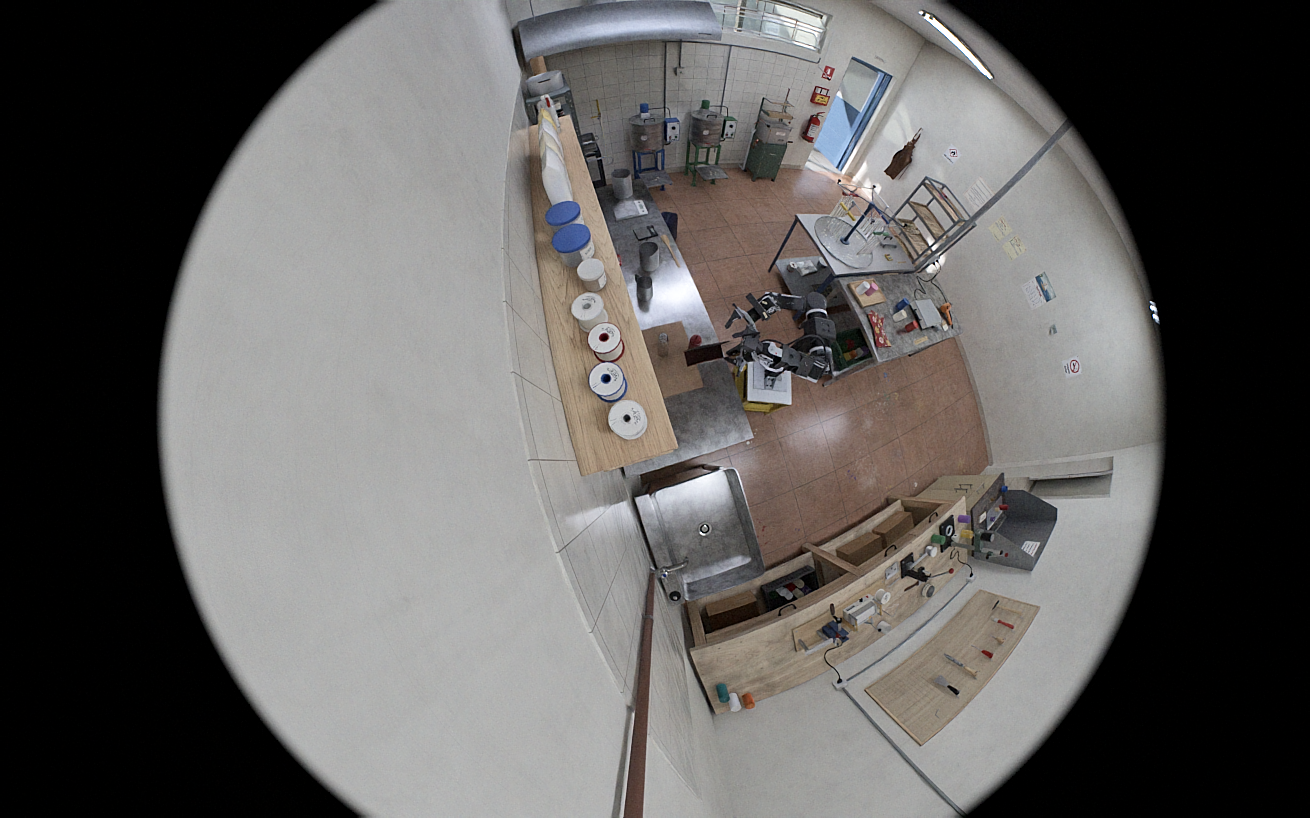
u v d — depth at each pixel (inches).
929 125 43.26
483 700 4.67
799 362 35.93
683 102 69.14
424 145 6.99
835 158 111.14
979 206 48.27
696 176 108.81
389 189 5.52
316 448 3.28
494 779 2.32
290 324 2.50
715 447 52.79
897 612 45.62
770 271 97.59
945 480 77.23
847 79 58.15
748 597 69.26
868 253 61.91
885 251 67.02
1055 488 57.00
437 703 3.18
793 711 35.72
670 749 13.63
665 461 52.35
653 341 55.89
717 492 60.61
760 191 107.71
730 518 59.67
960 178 48.98
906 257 67.23
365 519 4.32
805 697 38.59
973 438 88.33
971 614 29.53
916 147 60.12
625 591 25.59
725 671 44.73
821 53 36.12
